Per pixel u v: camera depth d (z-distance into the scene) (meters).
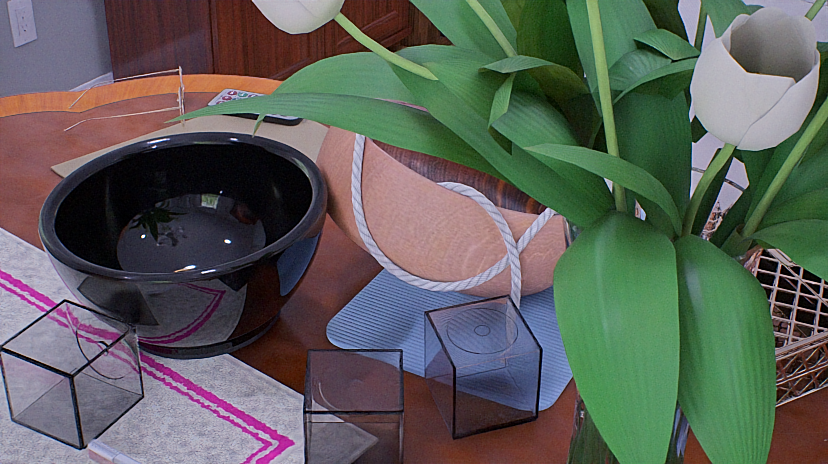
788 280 1.190
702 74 0.529
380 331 1.092
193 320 0.970
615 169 0.570
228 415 0.987
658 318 0.544
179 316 0.963
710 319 0.570
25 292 1.133
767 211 0.696
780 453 0.969
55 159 1.372
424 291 1.150
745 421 0.552
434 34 3.569
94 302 0.975
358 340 1.080
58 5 2.882
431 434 0.978
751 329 0.571
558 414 1.004
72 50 2.966
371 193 1.032
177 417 0.983
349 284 1.165
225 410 0.992
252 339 1.061
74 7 2.928
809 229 0.604
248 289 0.967
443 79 0.638
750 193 0.758
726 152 0.588
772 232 0.632
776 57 0.555
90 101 1.507
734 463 0.551
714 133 0.544
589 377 0.546
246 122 1.461
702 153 1.343
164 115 1.478
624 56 0.663
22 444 0.950
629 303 0.550
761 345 0.570
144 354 1.055
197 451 0.948
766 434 0.556
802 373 1.004
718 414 0.552
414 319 1.110
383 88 0.762
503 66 0.597
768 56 0.557
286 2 0.636
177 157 1.140
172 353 1.043
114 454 0.919
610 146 0.650
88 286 0.960
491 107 0.638
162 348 1.042
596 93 0.668
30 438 0.957
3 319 1.095
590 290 0.565
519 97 0.644
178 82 1.564
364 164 1.040
